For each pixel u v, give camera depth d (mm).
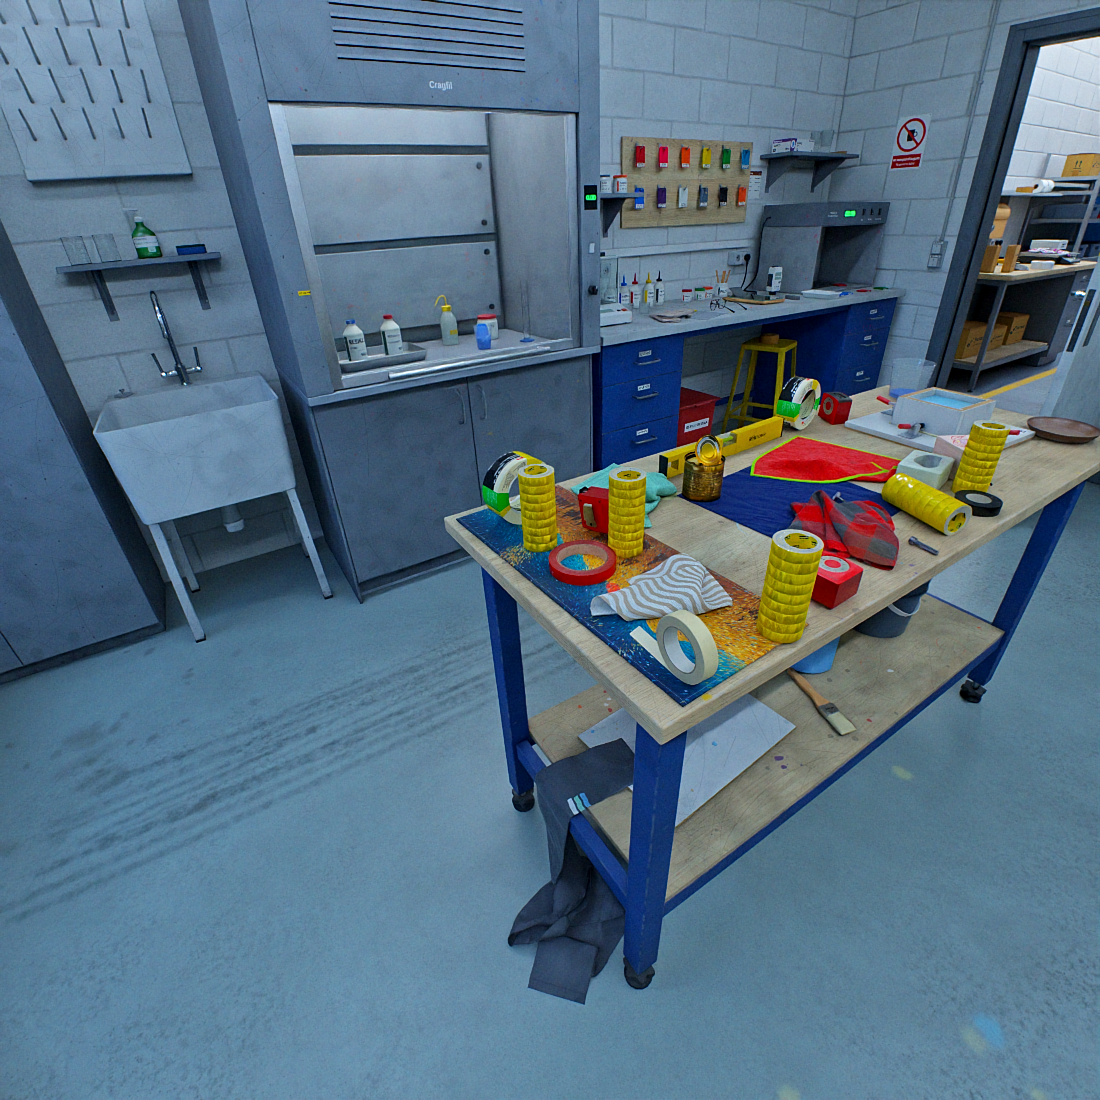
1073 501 1328
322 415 1909
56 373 1844
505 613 1120
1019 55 2650
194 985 1126
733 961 1129
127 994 1113
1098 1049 953
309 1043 1037
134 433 1712
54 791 1555
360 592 2349
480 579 2418
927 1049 979
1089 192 4764
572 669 1909
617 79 2640
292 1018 1073
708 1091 952
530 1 1655
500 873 1314
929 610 1640
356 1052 1023
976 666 1642
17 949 1189
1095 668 1775
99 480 1952
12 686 1947
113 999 1105
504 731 1327
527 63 1726
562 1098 955
